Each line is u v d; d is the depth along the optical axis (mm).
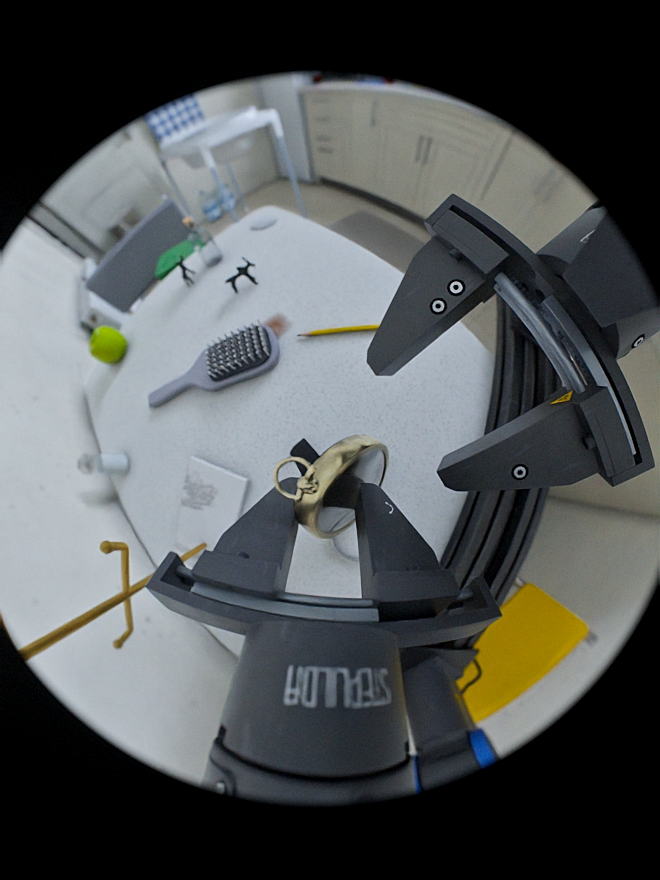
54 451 198
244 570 65
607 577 160
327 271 256
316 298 254
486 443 79
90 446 280
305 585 226
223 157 458
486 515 172
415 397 229
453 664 149
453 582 59
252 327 222
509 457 67
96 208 510
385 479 227
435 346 231
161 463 261
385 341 94
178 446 259
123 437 277
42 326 234
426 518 217
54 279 299
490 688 144
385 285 244
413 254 1012
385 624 52
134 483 267
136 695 88
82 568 151
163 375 274
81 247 651
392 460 227
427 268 68
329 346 246
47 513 144
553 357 53
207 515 232
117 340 258
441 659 150
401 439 228
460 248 51
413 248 1016
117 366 294
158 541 254
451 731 65
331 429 237
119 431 279
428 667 150
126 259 318
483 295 66
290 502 113
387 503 115
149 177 586
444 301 69
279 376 249
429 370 230
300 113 495
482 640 233
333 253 258
